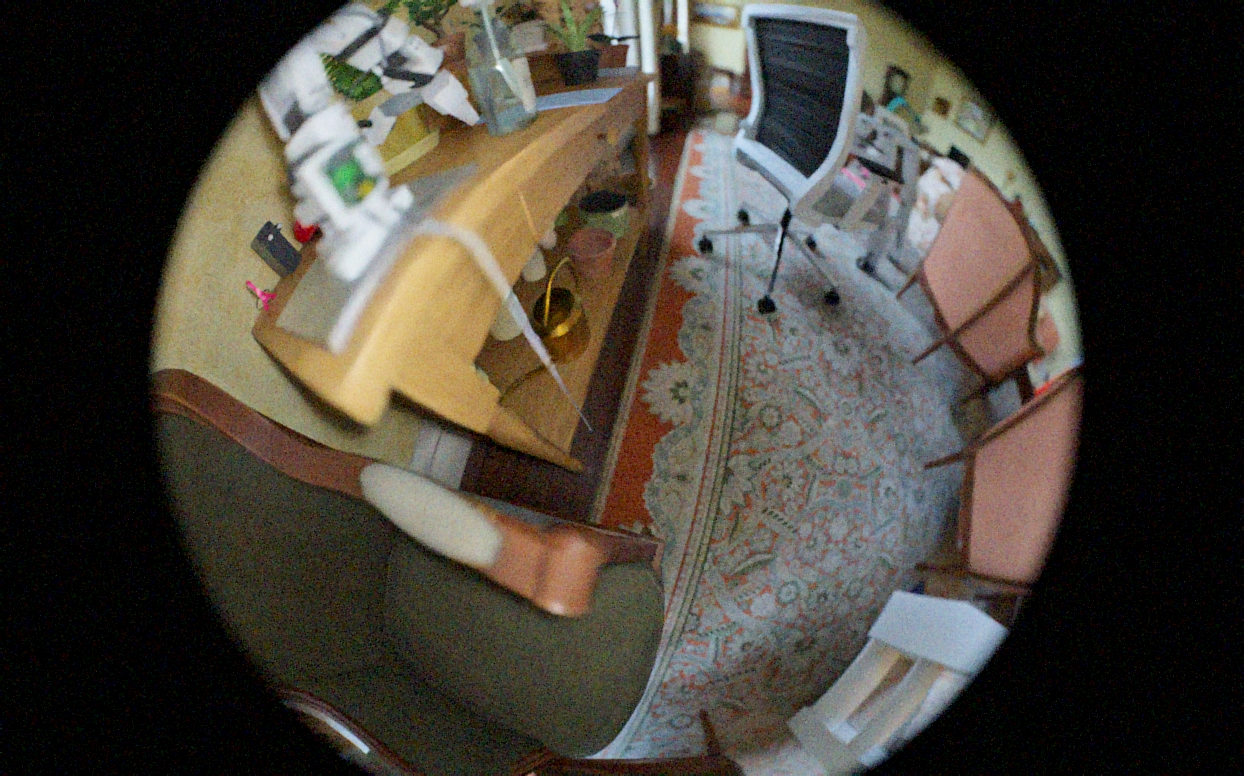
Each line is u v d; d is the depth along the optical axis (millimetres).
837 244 1143
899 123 1081
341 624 201
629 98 412
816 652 467
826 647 466
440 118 313
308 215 87
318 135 56
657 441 824
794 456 765
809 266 1072
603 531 449
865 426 768
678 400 869
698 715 424
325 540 236
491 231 216
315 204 74
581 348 681
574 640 284
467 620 292
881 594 501
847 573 576
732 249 1121
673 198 1309
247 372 168
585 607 158
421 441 635
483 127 246
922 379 802
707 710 431
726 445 802
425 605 302
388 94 128
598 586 331
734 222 1205
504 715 212
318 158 55
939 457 653
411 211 137
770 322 959
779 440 790
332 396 94
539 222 285
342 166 67
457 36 164
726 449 797
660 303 1017
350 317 106
